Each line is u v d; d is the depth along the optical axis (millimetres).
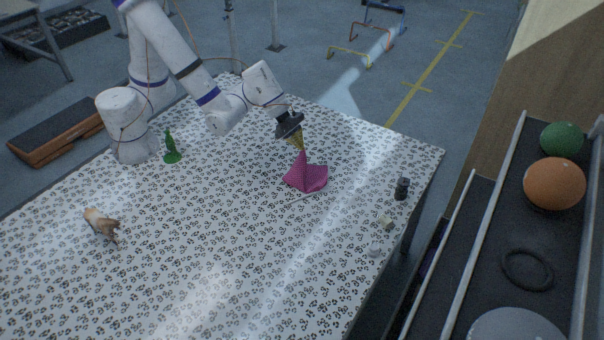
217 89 1327
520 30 1385
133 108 1532
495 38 4254
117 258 1324
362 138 1781
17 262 1313
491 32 4361
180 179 1594
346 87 3550
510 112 1589
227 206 1490
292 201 1498
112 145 1662
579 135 1143
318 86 3562
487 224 1015
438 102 3377
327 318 1172
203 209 1479
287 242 1370
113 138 1593
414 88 3534
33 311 1188
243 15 4701
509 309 710
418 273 1686
